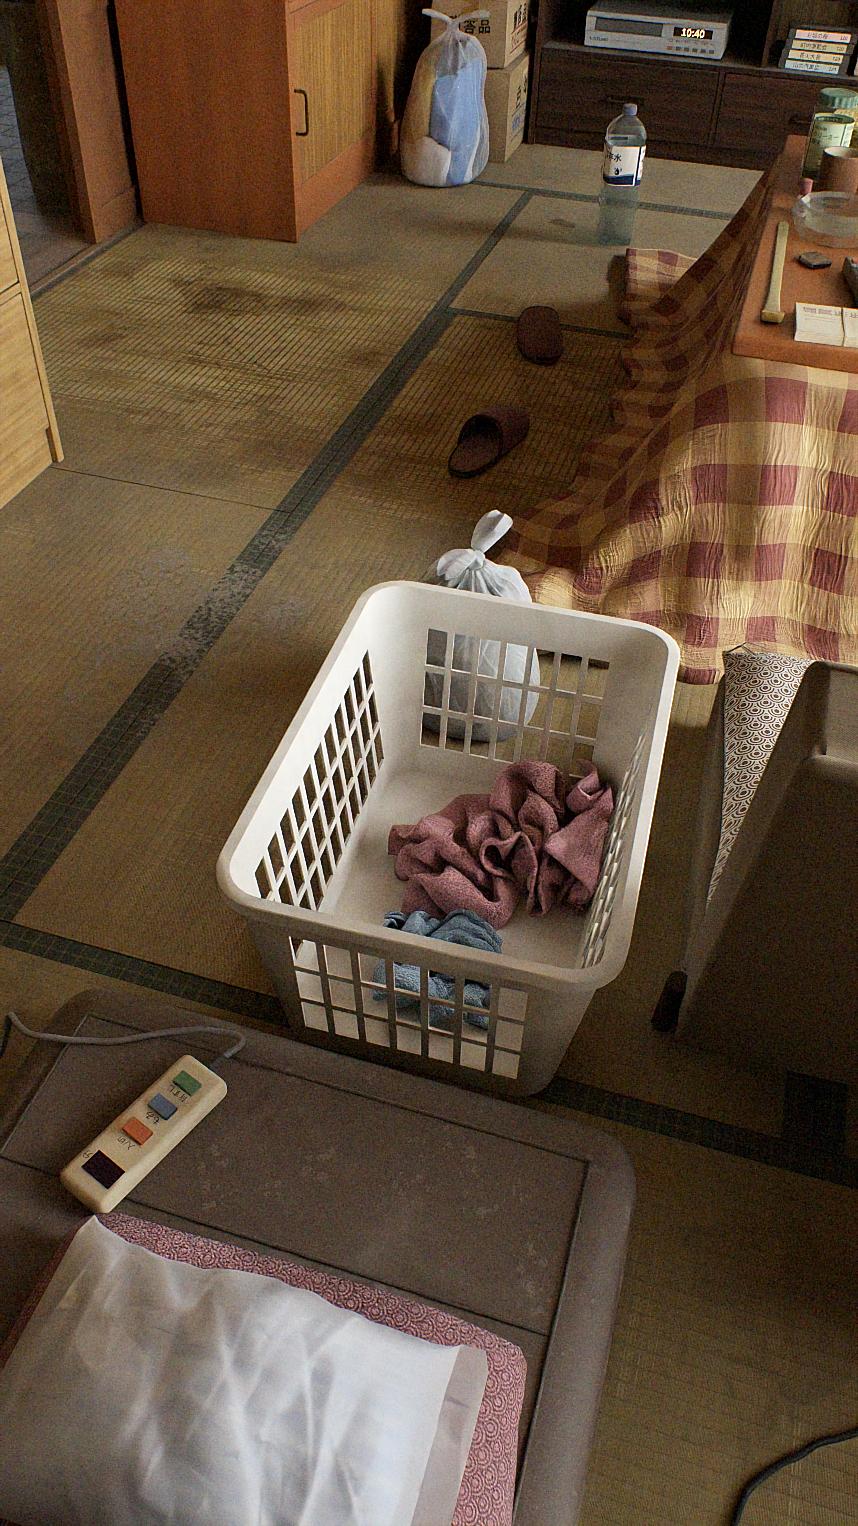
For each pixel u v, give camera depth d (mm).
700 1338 952
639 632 1242
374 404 2171
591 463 1970
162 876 1303
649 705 1250
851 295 1630
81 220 2774
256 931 1000
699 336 2257
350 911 1268
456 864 1263
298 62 2585
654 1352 943
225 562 1769
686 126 3304
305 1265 839
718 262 2374
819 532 1586
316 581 1738
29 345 1817
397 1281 832
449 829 1325
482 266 2710
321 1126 920
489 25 3092
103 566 1752
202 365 2275
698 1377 929
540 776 1327
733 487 1577
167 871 1308
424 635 1316
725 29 3157
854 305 1603
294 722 1111
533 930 1256
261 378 2239
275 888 1089
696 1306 971
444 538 1836
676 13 3227
